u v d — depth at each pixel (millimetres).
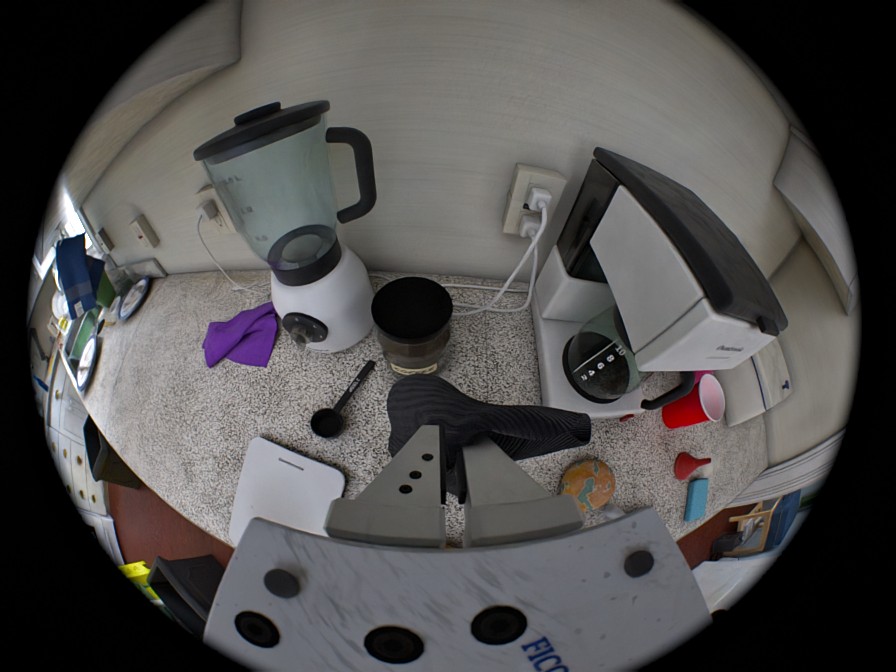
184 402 313
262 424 325
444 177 338
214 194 290
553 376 365
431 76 201
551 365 375
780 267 284
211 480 247
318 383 377
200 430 293
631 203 180
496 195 359
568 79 179
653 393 389
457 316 466
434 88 217
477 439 82
